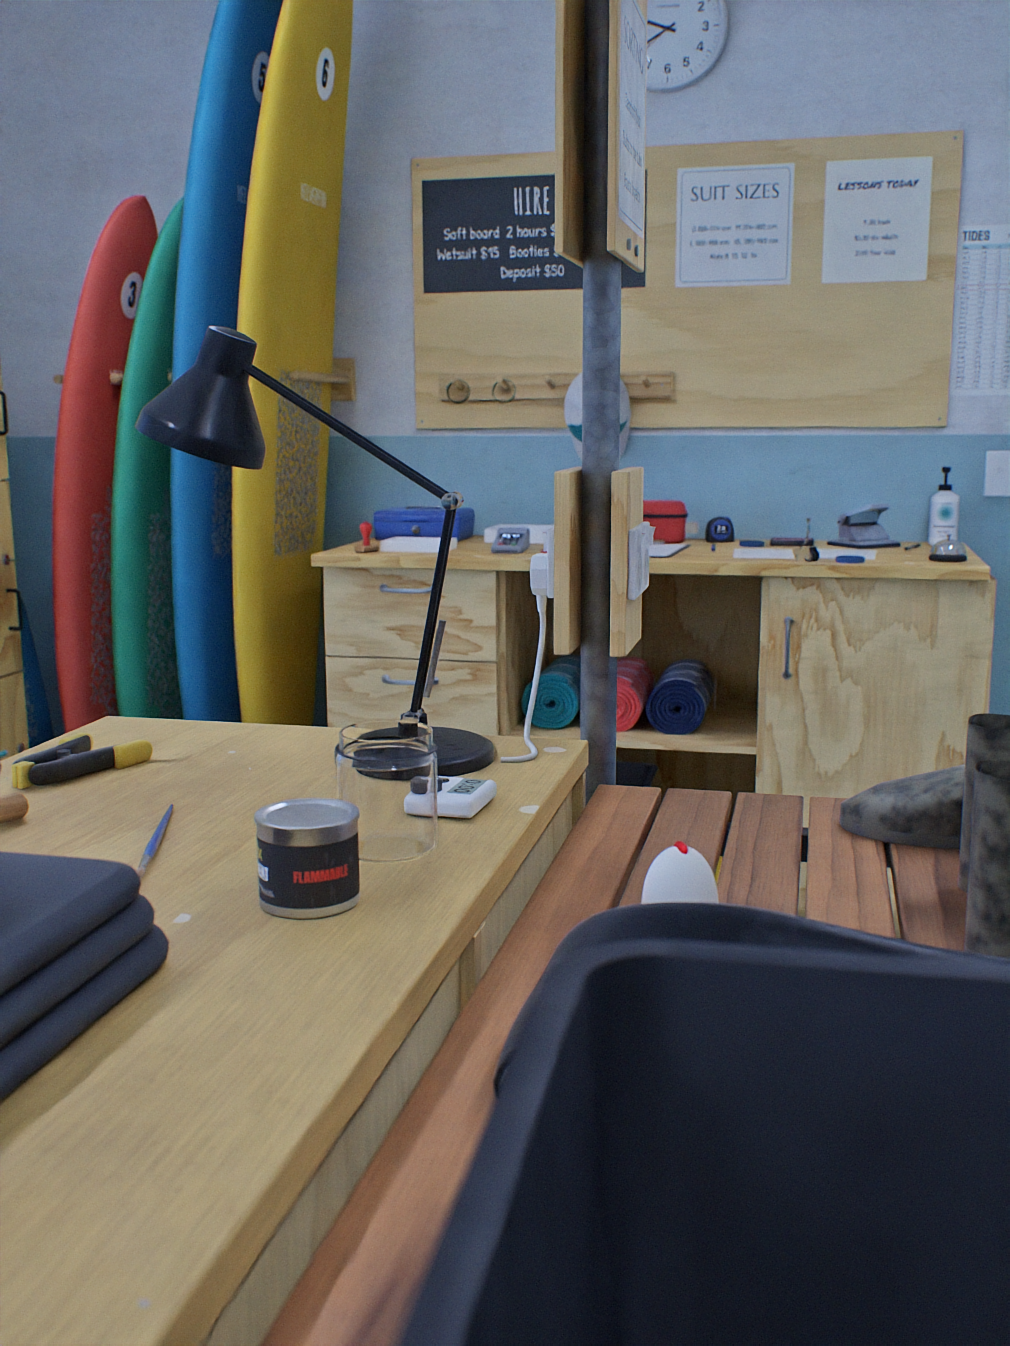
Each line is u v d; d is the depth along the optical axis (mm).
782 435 3598
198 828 1196
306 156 3355
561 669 3480
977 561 3090
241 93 3322
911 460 3534
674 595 3727
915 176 3390
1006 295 3403
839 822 1367
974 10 3302
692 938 915
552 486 3770
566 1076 463
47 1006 762
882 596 3058
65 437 3457
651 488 3706
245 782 1344
